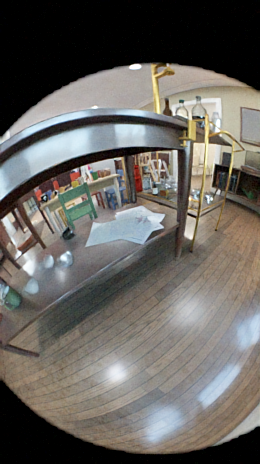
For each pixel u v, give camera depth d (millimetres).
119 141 192
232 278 698
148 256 873
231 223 1186
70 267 439
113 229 608
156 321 556
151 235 554
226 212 1392
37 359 289
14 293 265
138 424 143
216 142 474
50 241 1153
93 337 484
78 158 407
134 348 459
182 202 521
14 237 1685
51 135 77
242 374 285
